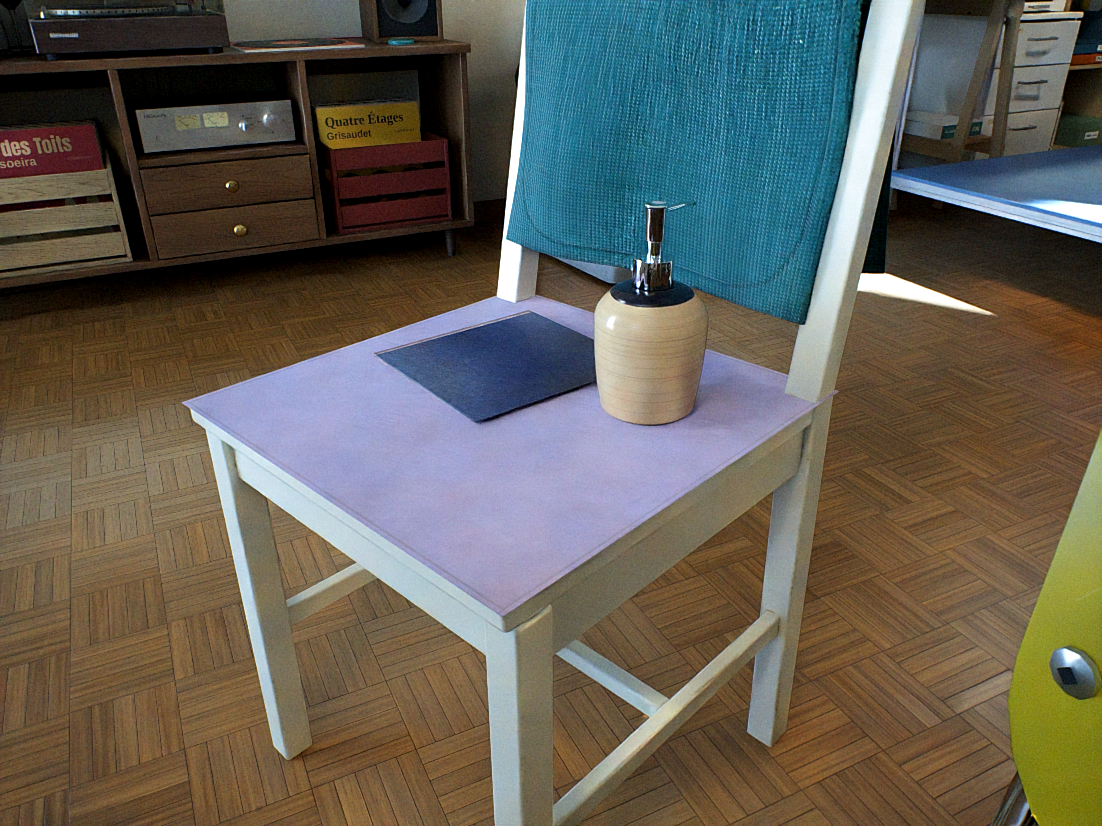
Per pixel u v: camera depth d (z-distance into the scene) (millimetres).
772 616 896
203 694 1066
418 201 2558
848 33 680
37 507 1444
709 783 943
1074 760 160
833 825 896
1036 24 3231
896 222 3021
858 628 1163
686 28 771
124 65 2062
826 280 741
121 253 2260
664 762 969
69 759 979
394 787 942
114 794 937
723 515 718
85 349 2054
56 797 934
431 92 2687
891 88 678
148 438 1656
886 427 1672
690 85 789
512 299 1009
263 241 2377
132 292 2420
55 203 2298
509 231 984
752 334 2104
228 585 1256
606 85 837
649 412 721
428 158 2518
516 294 1004
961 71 3350
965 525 1376
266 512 842
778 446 755
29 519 1413
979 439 1627
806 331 762
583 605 600
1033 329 2118
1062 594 162
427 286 2446
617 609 1202
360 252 2749
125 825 903
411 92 2798
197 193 2253
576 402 773
